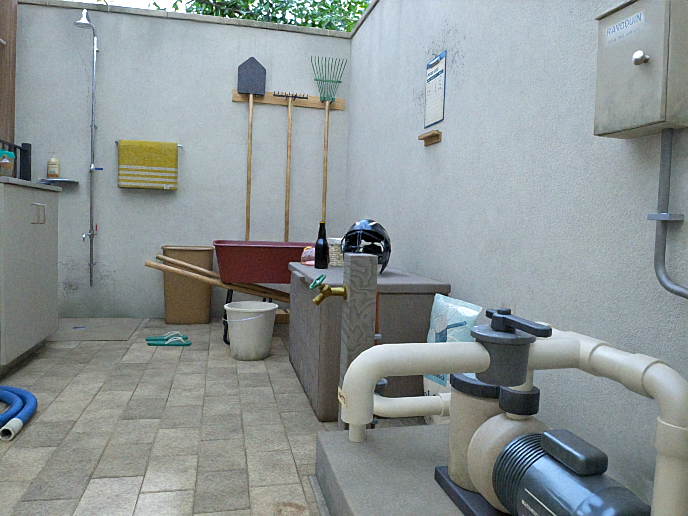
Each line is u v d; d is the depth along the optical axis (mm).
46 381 2298
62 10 3572
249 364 2725
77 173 3671
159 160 3709
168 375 2474
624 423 1236
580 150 1418
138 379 2392
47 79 3581
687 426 652
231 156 3919
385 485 1224
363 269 1598
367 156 3548
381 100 3255
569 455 852
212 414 2000
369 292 1607
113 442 1709
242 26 3873
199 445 1727
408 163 2757
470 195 2057
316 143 4067
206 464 1586
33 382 2276
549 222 1551
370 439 1488
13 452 1593
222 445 1726
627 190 1246
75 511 1291
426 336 2037
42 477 1449
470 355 791
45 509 1290
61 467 1514
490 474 997
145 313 3848
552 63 1545
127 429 1820
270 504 1373
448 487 1177
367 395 755
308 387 2173
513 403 1024
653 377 697
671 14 1019
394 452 1407
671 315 1112
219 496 1401
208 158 3880
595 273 1352
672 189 1116
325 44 4030
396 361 762
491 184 1896
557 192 1516
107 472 1502
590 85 1380
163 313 3879
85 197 3695
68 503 1325
